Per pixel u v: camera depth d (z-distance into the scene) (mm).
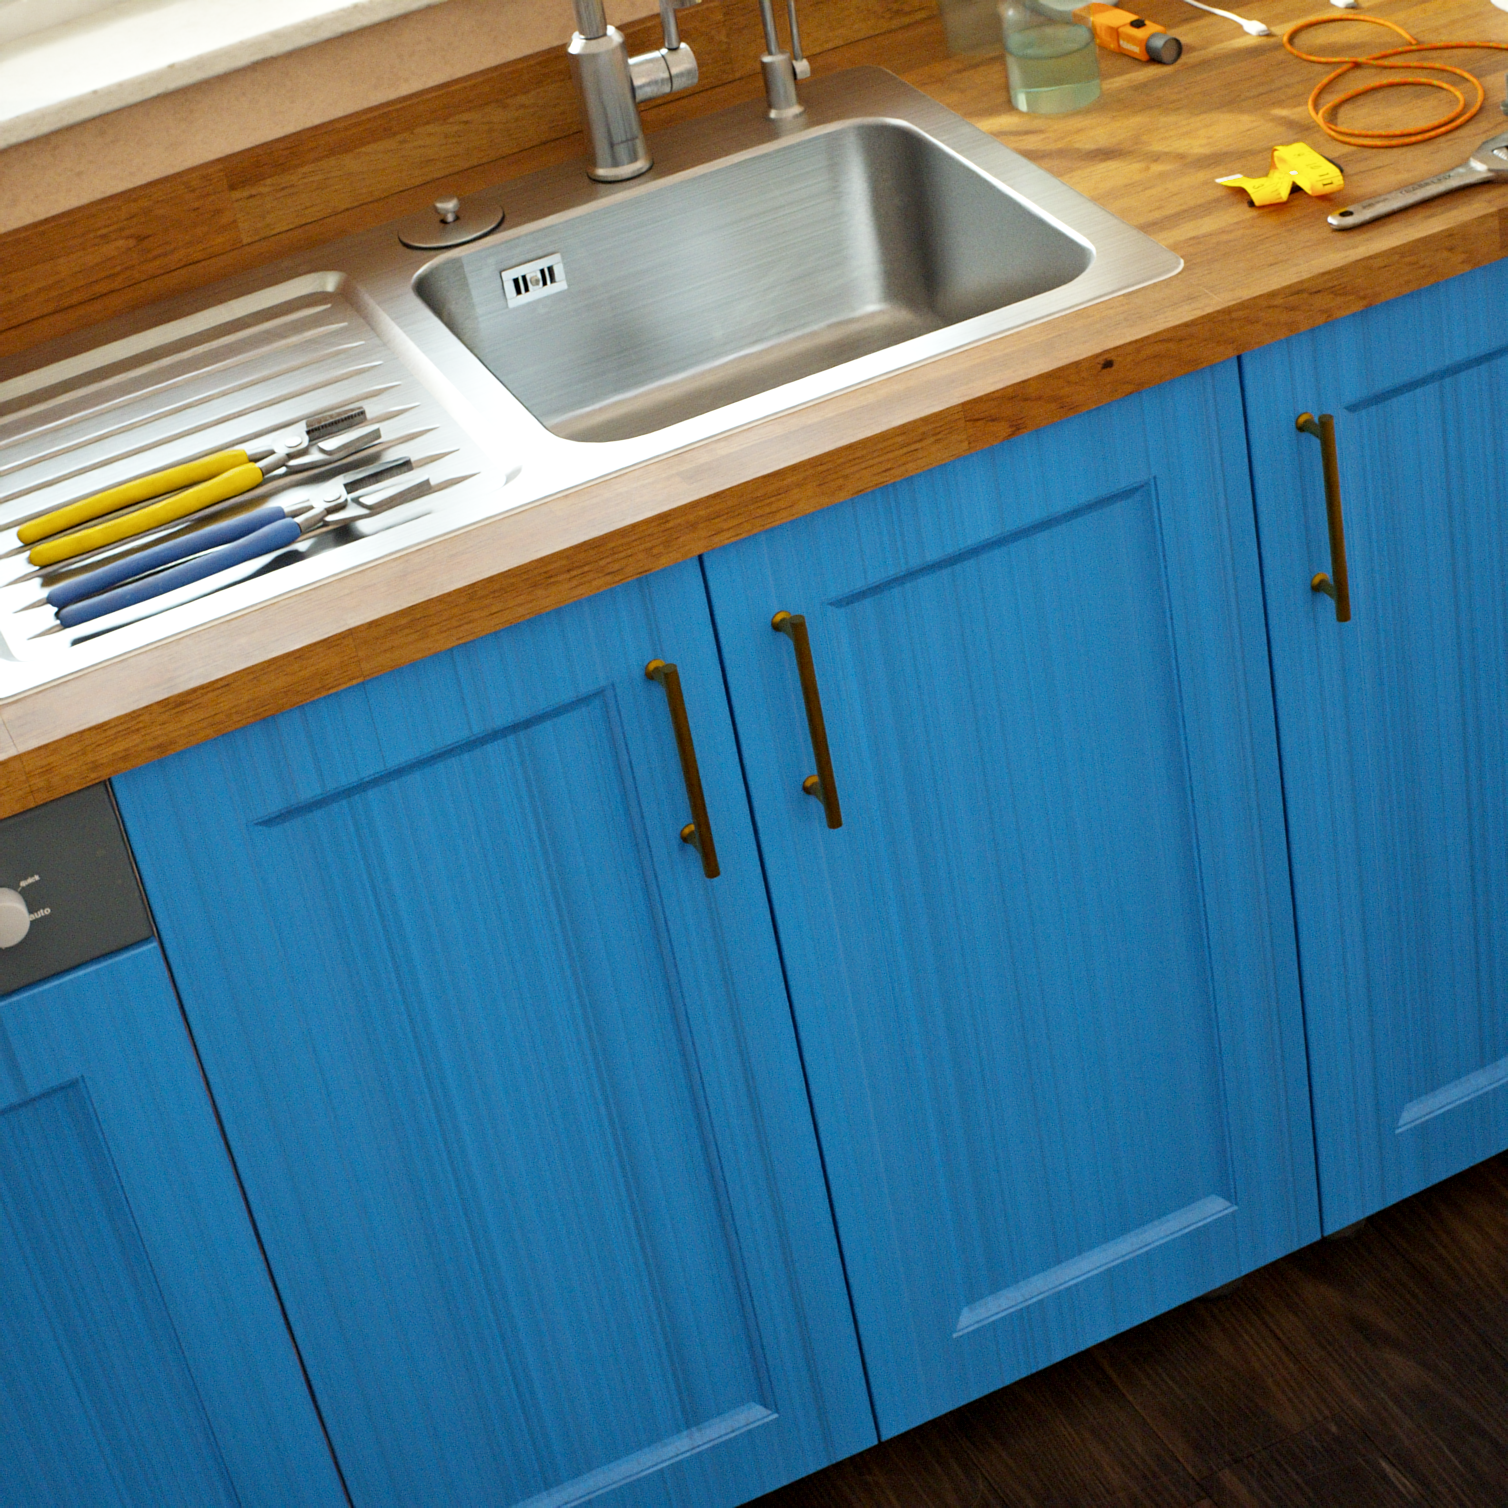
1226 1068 2546
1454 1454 2564
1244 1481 2580
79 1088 2129
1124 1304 2614
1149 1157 2566
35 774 1999
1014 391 2175
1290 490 2326
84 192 2516
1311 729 2431
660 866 2241
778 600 2187
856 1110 2408
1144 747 2384
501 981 2239
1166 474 2274
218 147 2546
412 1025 2225
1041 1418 2677
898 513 2197
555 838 2207
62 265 2513
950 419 2164
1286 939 2513
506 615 2090
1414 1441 2583
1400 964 2590
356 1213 2262
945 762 2315
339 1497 2366
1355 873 2513
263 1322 2269
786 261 2605
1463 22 2561
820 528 2177
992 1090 2467
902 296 2637
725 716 2210
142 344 2458
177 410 2358
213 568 2128
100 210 2507
